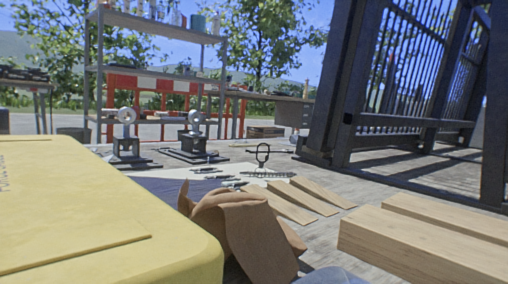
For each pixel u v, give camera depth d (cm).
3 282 10.3
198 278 12.7
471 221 42.1
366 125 91.7
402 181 78.0
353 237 38.0
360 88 83.3
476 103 195.2
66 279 10.7
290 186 61.6
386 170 97.1
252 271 29.0
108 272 11.4
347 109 86.3
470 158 146.1
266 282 28.8
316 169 89.5
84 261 11.9
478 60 192.3
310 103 407.2
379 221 39.2
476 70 193.3
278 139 155.4
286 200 57.6
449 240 34.9
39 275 10.8
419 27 120.0
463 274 29.5
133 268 11.8
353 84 84.6
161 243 14.0
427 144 144.5
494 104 60.9
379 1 78.1
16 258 11.4
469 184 86.7
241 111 432.8
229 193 33.3
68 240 13.1
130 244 13.6
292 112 411.9
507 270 29.0
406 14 106.6
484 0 126.2
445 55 137.2
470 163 129.1
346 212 54.4
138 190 21.2
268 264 30.3
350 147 88.6
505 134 59.8
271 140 148.9
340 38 84.3
